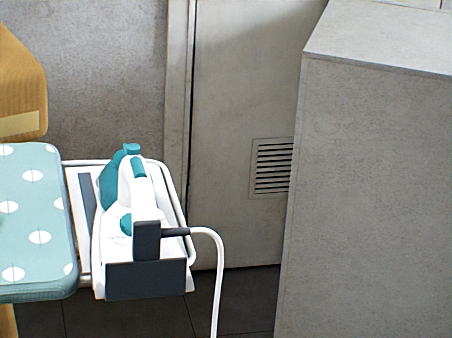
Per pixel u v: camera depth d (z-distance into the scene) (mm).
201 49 2432
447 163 2169
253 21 2423
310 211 2310
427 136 2152
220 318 2603
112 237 1254
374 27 2263
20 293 1243
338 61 2125
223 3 2385
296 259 2379
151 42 2396
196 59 2442
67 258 1292
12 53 1584
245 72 2486
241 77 2490
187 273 1256
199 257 2730
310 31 2467
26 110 1585
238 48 2450
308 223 2326
